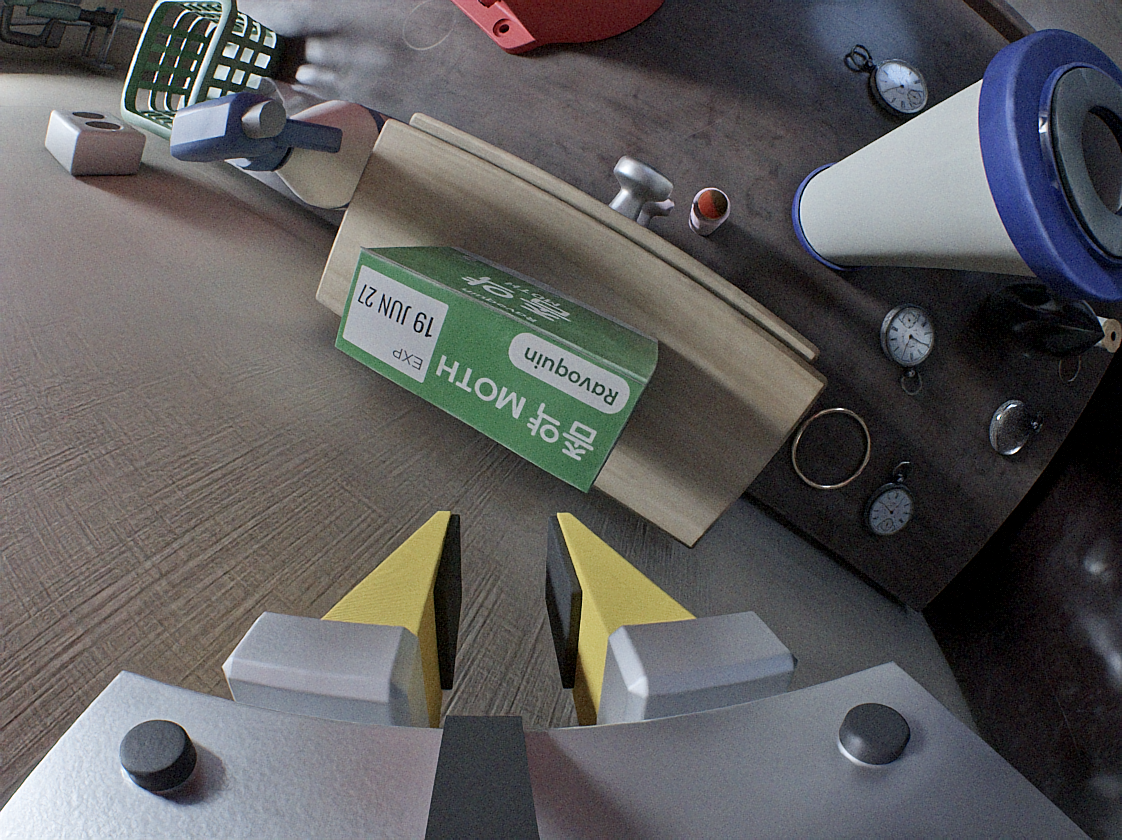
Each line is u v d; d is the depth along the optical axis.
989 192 0.078
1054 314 0.171
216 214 0.290
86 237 0.171
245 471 0.138
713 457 0.196
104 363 0.128
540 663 0.141
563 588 0.076
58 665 0.055
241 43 0.267
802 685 0.193
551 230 0.184
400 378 0.143
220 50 0.246
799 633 0.233
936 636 0.347
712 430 0.193
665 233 0.308
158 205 0.249
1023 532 0.295
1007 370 0.258
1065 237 0.060
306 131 0.179
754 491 0.349
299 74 0.330
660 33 0.258
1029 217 0.063
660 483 0.206
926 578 0.328
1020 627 0.246
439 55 0.300
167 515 0.106
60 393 0.104
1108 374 0.243
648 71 0.271
